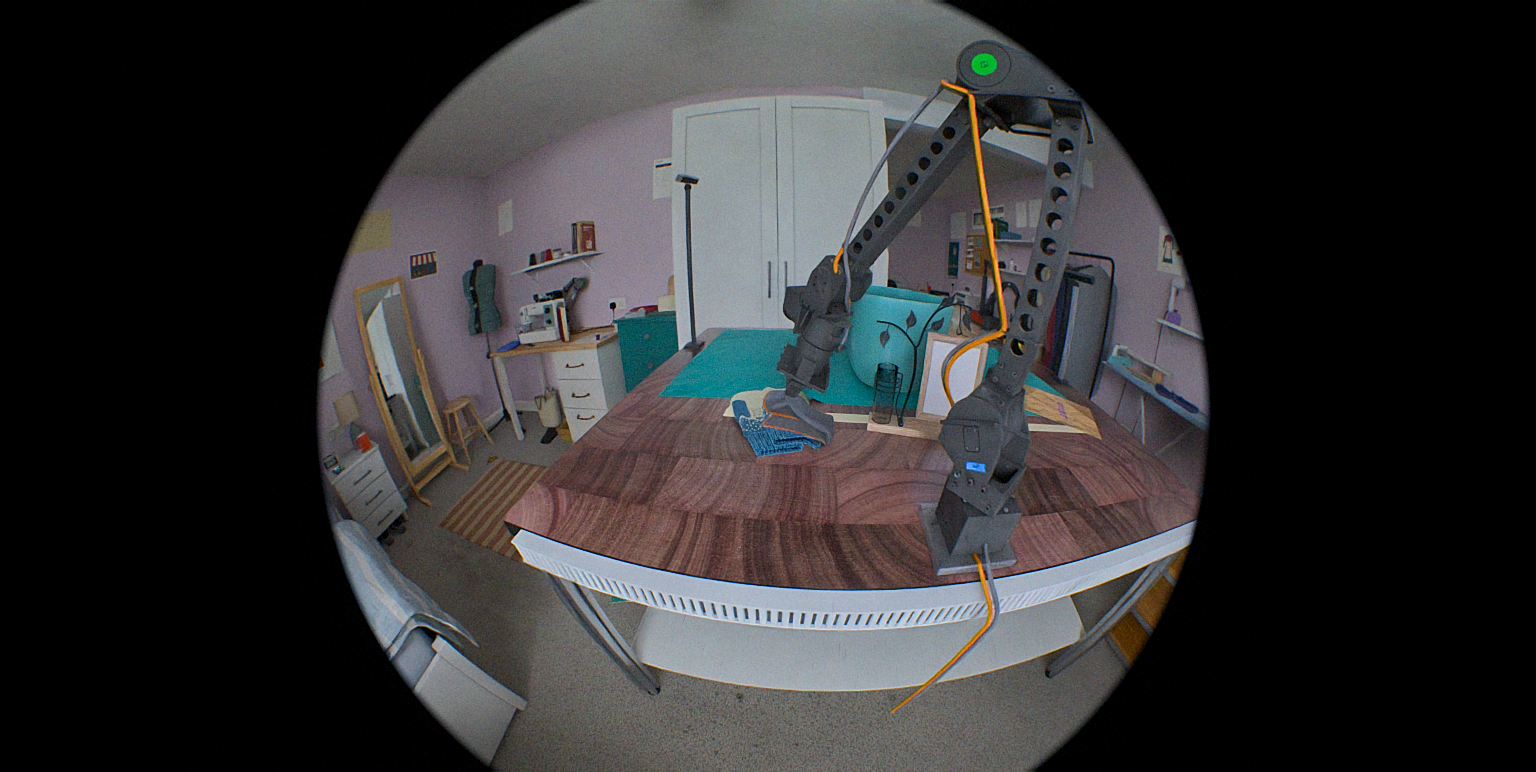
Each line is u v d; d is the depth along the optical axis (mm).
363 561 363
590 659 854
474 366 2195
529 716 565
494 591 1008
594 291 2163
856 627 322
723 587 341
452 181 1367
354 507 755
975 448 305
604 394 1896
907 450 577
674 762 555
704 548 391
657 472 532
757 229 1369
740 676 694
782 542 400
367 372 1042
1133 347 1151
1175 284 641
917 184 296
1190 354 652
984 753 450
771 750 616
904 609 298
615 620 1034
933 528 383
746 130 1144
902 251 4700
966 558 329
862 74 1129
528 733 504
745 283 1489
